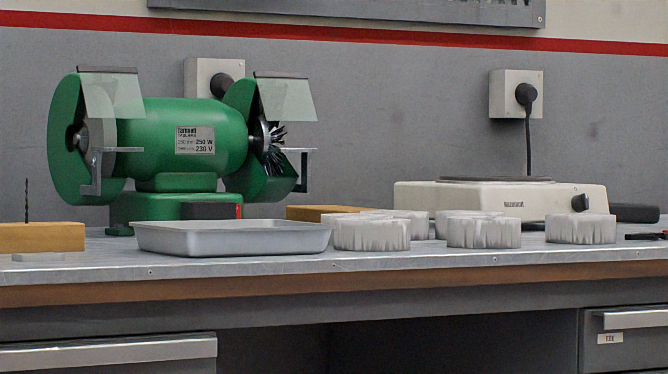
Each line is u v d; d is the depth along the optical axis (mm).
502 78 2860
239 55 2630
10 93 2430
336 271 1909
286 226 2065
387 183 2787
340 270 1912
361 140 2757
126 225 2305
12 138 2434
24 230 1934
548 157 2968
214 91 2548
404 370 2506
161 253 1943
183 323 1846
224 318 1873
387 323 2545
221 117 2318
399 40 2790
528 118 2863
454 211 2302
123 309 1806
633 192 3078
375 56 2766
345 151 2741
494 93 2880
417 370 2475
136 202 2276
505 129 2915
